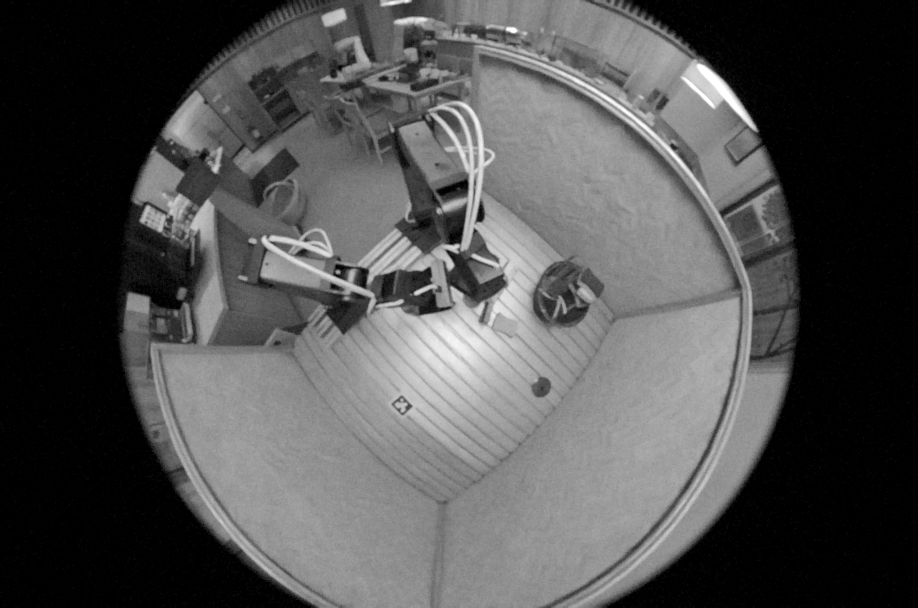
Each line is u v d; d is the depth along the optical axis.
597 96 0.201
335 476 0.355
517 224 0.771
